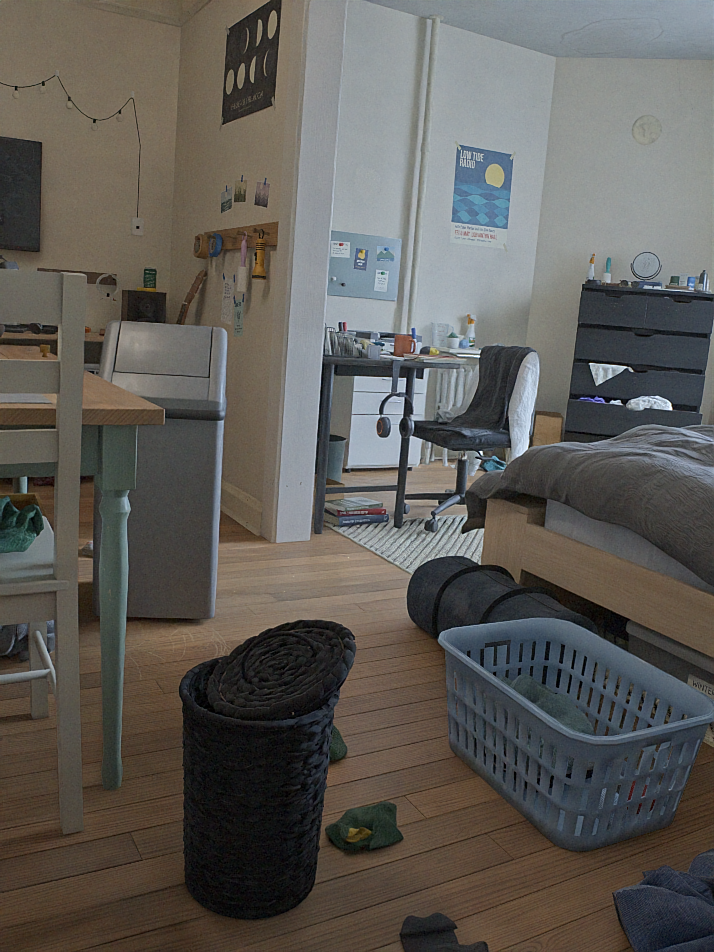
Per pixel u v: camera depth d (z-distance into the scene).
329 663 1.242
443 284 5.316
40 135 4.002
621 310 5.016
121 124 4.175
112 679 1.501
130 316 4.061
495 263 5.480
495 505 2.547
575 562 2.247
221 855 1.221
